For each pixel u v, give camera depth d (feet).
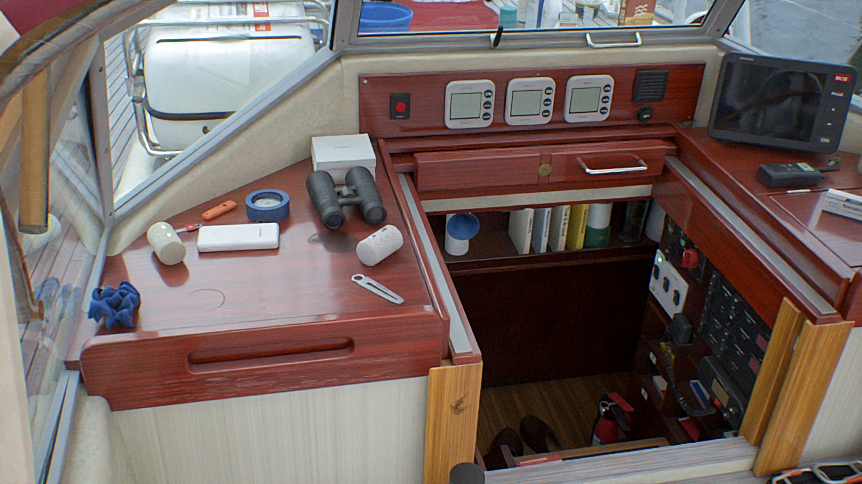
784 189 5.511
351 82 5.644
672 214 6.074
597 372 8.986
